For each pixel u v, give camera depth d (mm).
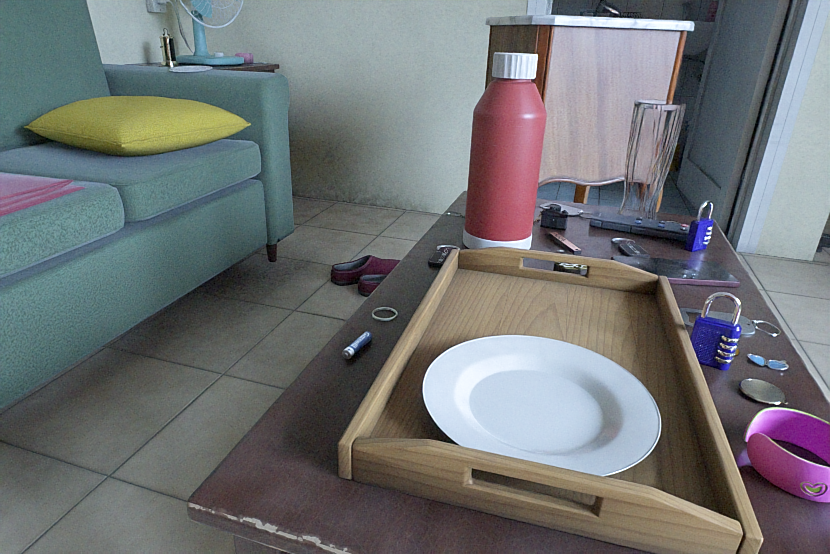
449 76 2131
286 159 1682
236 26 2324
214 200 1435
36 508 873
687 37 2948
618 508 337
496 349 516
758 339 597
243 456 411
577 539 352
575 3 3363
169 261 1296
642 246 855
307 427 444
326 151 2417
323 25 2207
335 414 460
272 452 416
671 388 493
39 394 1141
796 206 1931
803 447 437
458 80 2126
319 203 2453
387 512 368
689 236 836
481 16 2013
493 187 759
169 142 1281
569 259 683
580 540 351
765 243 2008
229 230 1507
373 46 2177
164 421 1076
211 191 1381
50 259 1040
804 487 383
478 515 367
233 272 1738
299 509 368
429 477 370
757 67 1967
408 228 2177
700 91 2670
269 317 1475
